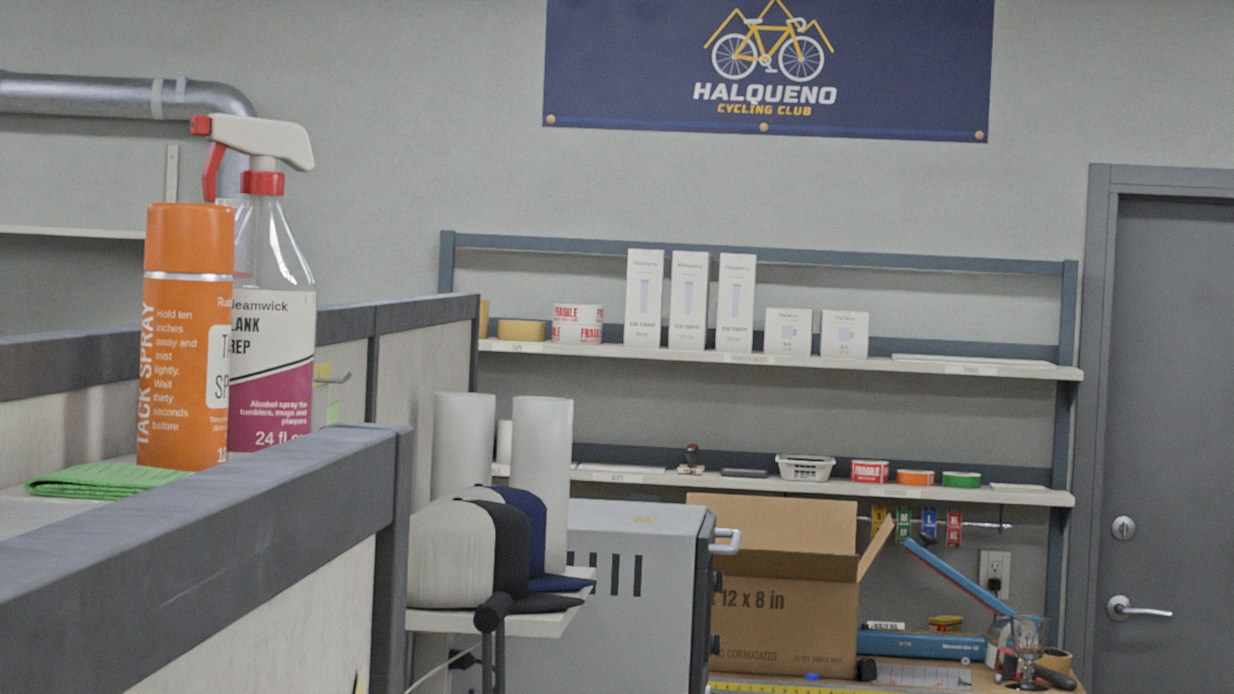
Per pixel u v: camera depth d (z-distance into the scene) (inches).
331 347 120.68
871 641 249.30
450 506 130.37
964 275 259.56
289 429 80.84
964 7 258.59
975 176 259.16
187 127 264.54
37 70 265.42
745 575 235.17
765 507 248.18
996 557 258.46
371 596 44.91
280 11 263.48
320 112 263.54
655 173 261.37
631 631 153.13
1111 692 263.35
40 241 265.98
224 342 77.02
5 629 23.13
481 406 145.71
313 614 39.54
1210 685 262.64
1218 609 262.33
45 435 75.68
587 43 261.32
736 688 232.85
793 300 260.83
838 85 259.71
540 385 262.89
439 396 146.01
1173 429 262.05
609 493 262.76
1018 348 257.63
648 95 261.07
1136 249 261.72
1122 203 261.67
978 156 259.08
